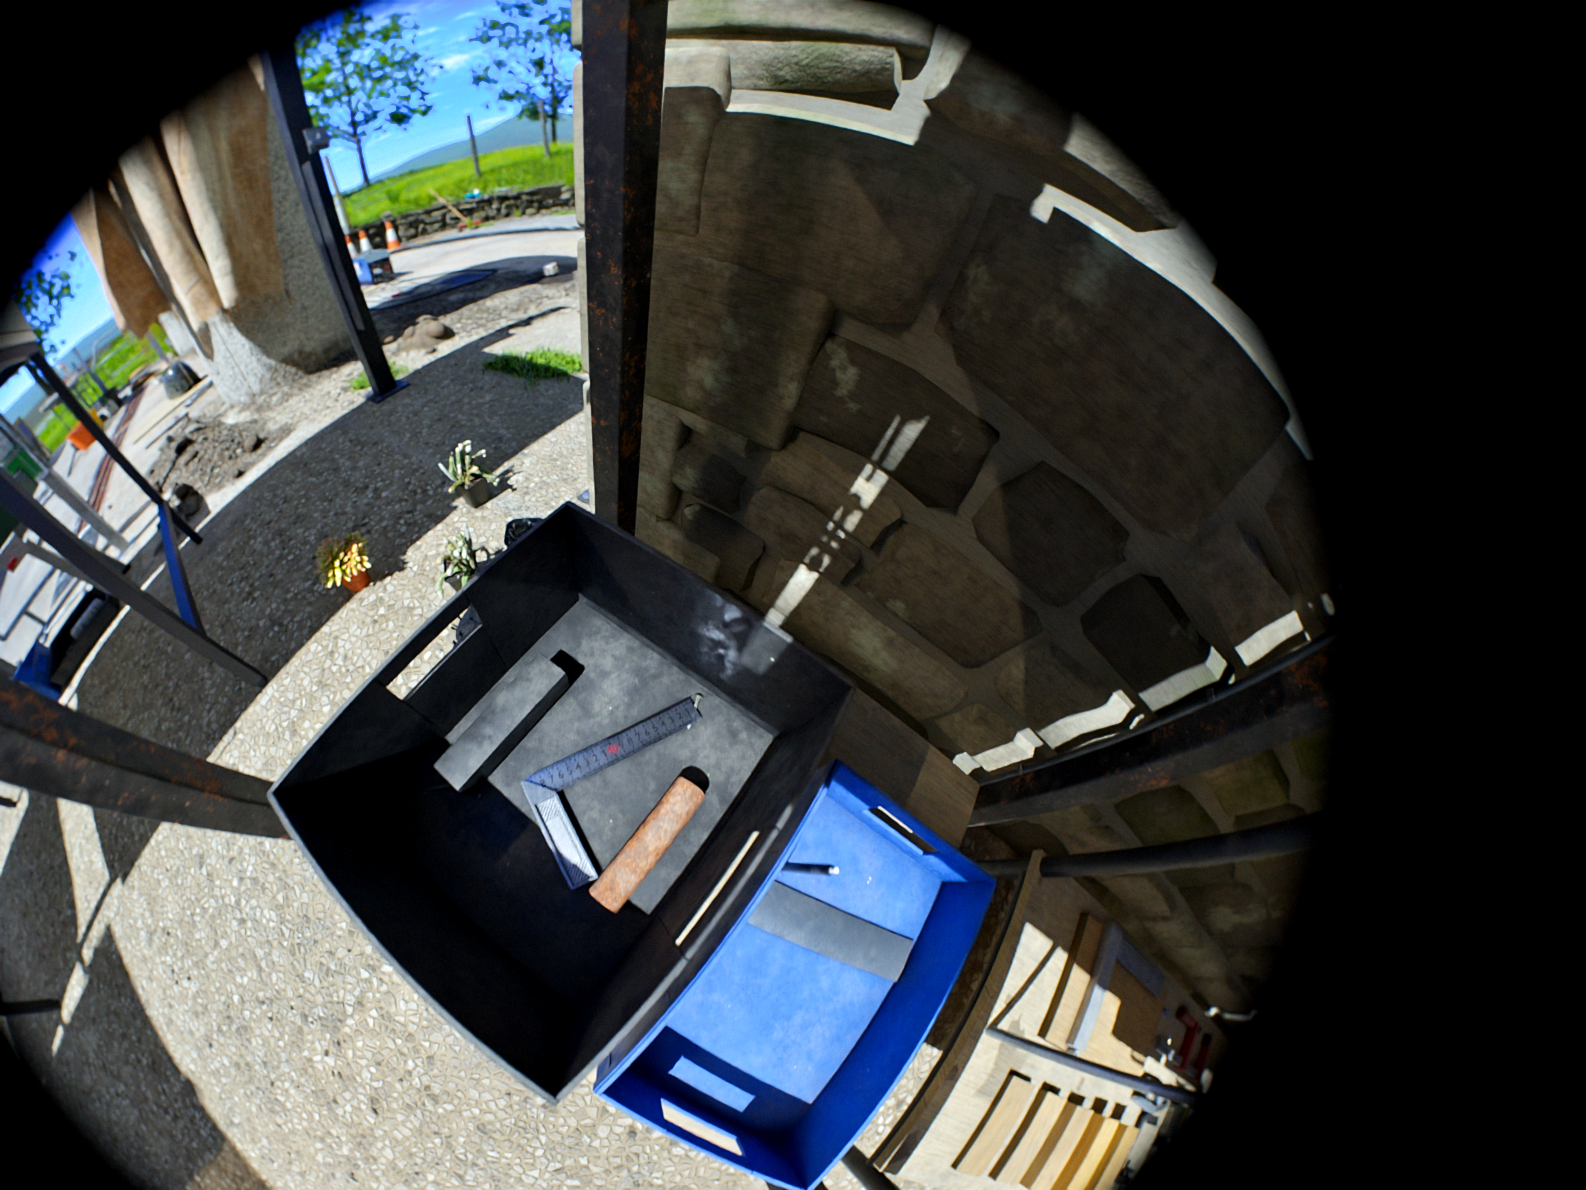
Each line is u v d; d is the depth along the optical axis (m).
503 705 0.390
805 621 0.584
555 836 0.370
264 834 0.255
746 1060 0.278
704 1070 0.275
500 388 1.191
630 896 0.353
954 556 0.350
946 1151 0.199
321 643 0.749
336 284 0.777
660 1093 0.254
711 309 0.308
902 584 0.417
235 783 0.226
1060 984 0.276
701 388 0.394
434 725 0.383
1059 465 0.209
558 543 0.378
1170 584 0.172
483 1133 0.380
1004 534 0.282
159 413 1.562
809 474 0.401
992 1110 0.211
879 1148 0.237
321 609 0.786
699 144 0.169
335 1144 0.321
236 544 0.889
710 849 0.355
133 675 0.691
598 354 0.298
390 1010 0.466
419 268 2.512
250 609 0.787
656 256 0.286
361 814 0.345
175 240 0.434
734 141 0.157
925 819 0.393
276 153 0.484
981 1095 0.230
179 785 0.165
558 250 2.516
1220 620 0.130
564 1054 0.215
